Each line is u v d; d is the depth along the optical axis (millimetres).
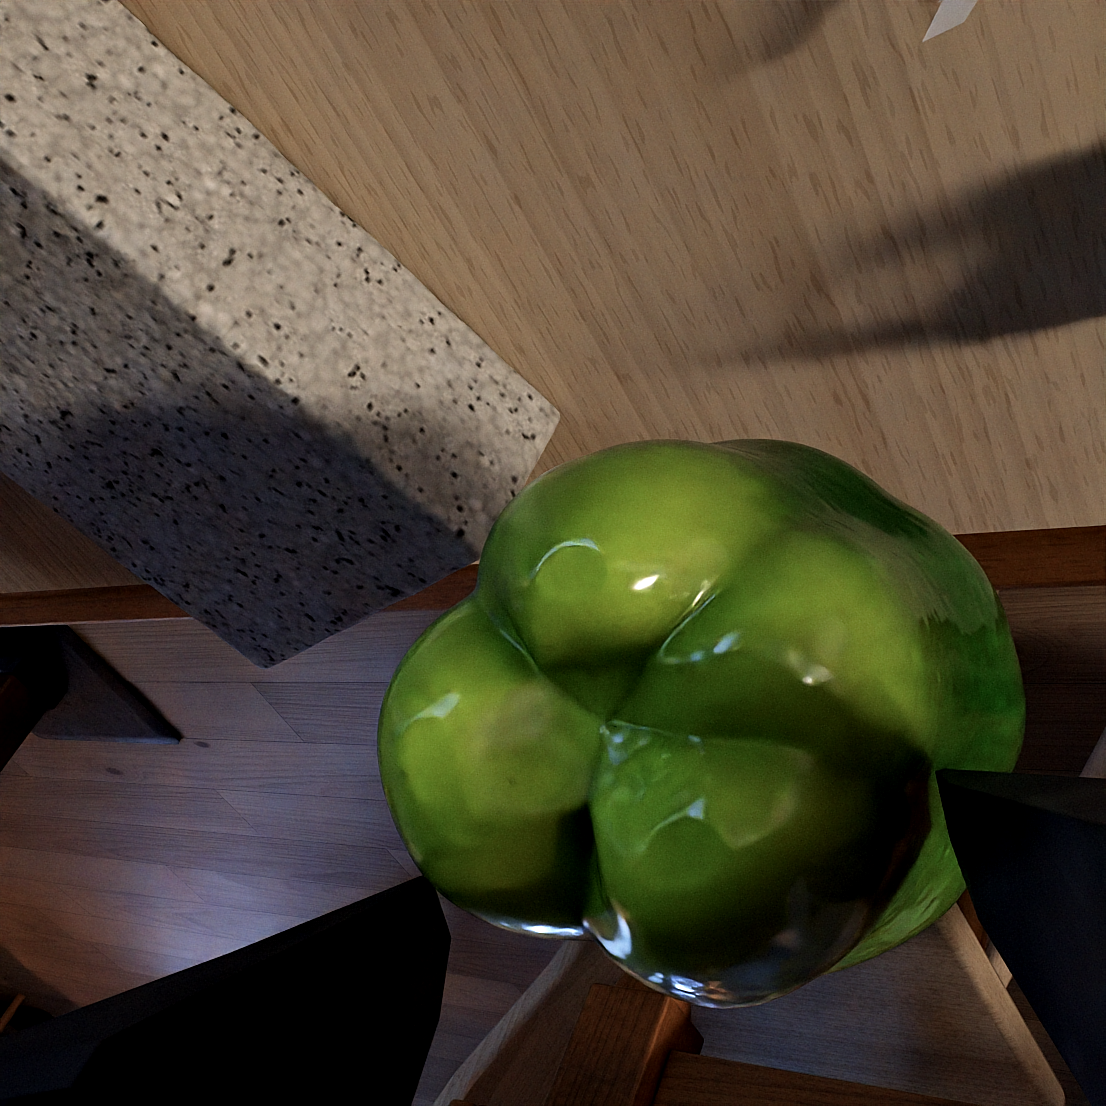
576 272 299
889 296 273
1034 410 281
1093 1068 134
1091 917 121
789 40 241
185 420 307
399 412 301
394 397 302
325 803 2460
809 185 261
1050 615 1412
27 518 477
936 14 212
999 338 271
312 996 147
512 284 309
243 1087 132
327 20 275
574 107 268
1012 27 225
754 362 300
